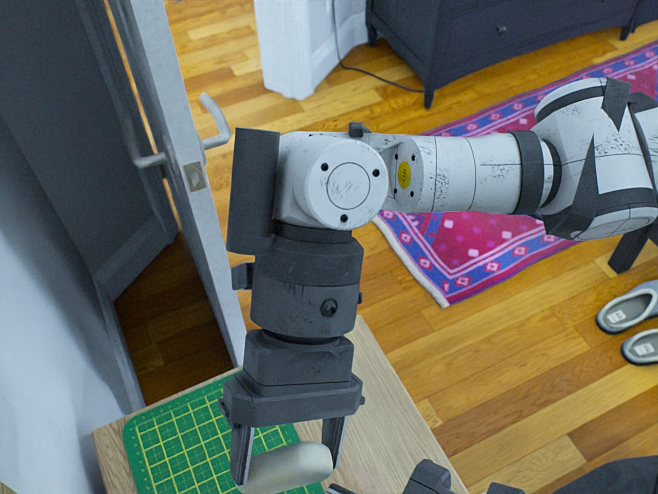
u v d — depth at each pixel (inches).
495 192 20.61
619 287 74.59
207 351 70.25
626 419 64.43
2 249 34.21
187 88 99.78
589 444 62.88
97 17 55.73
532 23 91.82
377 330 71.53
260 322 19.11
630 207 19.96
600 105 20.88
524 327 71.42
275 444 33.36
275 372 19.16
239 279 23.23
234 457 20.30
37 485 24.85
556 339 70.38
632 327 71.16
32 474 24.78
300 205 17.76
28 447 25.58
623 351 68.61
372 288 75.15
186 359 69.67
